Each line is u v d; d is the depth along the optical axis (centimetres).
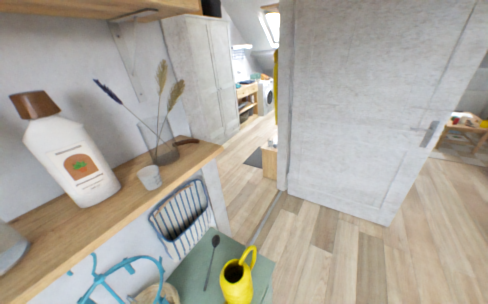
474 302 115.7
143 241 56.8
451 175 220.5
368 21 104.4
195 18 222.7
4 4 23.4
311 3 113.4
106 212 31.9
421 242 151.4
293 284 130.7
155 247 61.4
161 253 64.4
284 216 183.1
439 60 98.0
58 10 27.9
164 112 53.8
